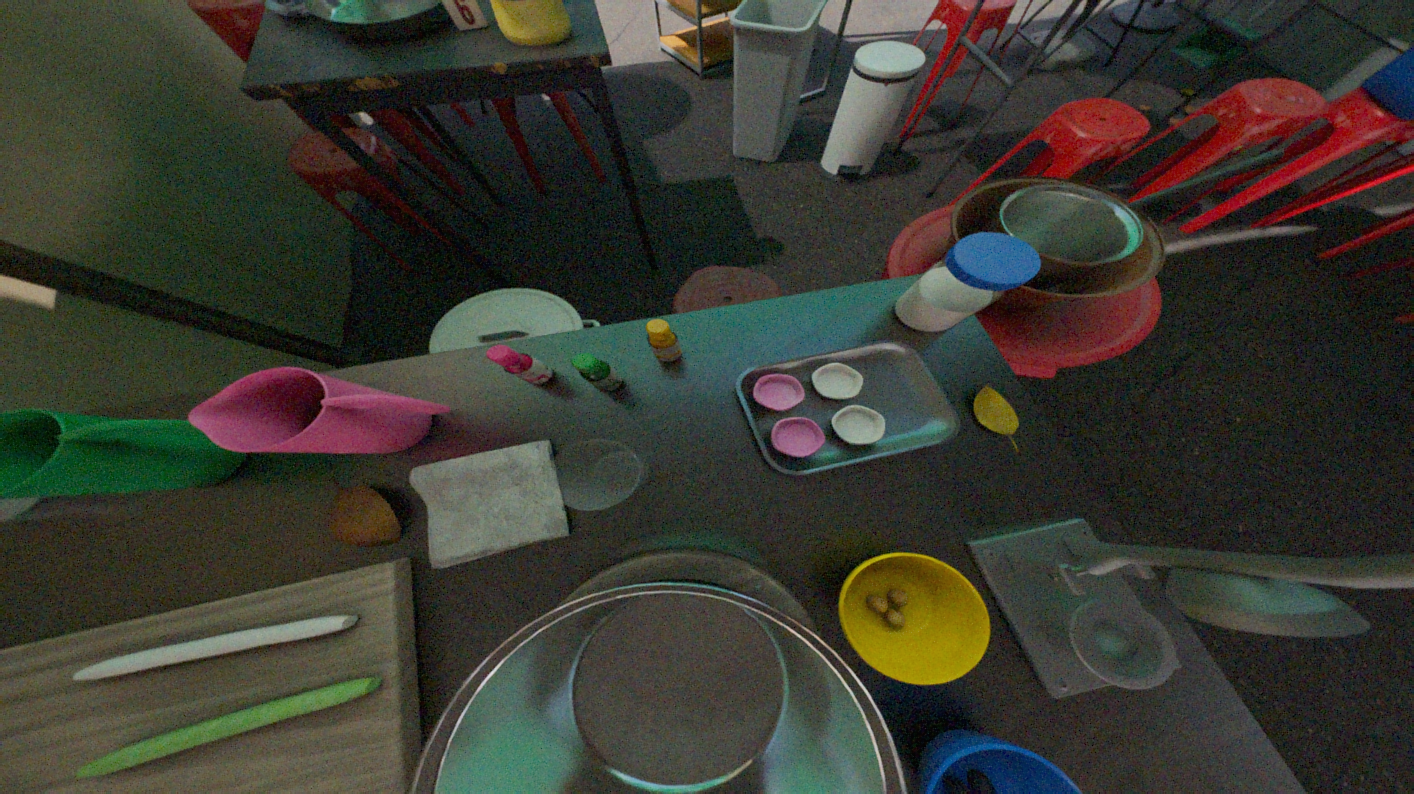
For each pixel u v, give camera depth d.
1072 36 1.657
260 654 0.250
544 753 0.221
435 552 0.284
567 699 0.249
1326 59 1.672
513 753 0.207
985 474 0.312
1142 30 1.924
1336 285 1.332
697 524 0.298
